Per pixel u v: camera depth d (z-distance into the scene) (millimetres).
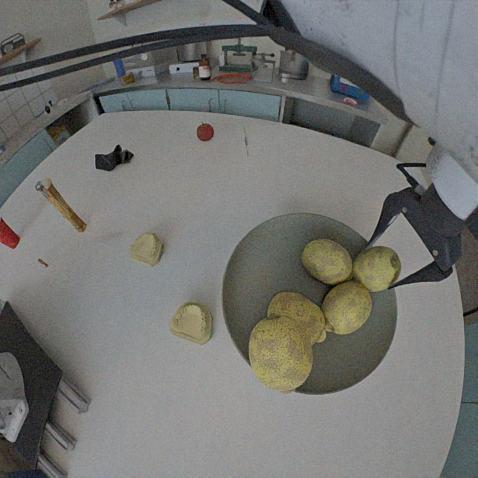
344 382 203
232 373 272
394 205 180
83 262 374
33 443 107
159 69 1006
